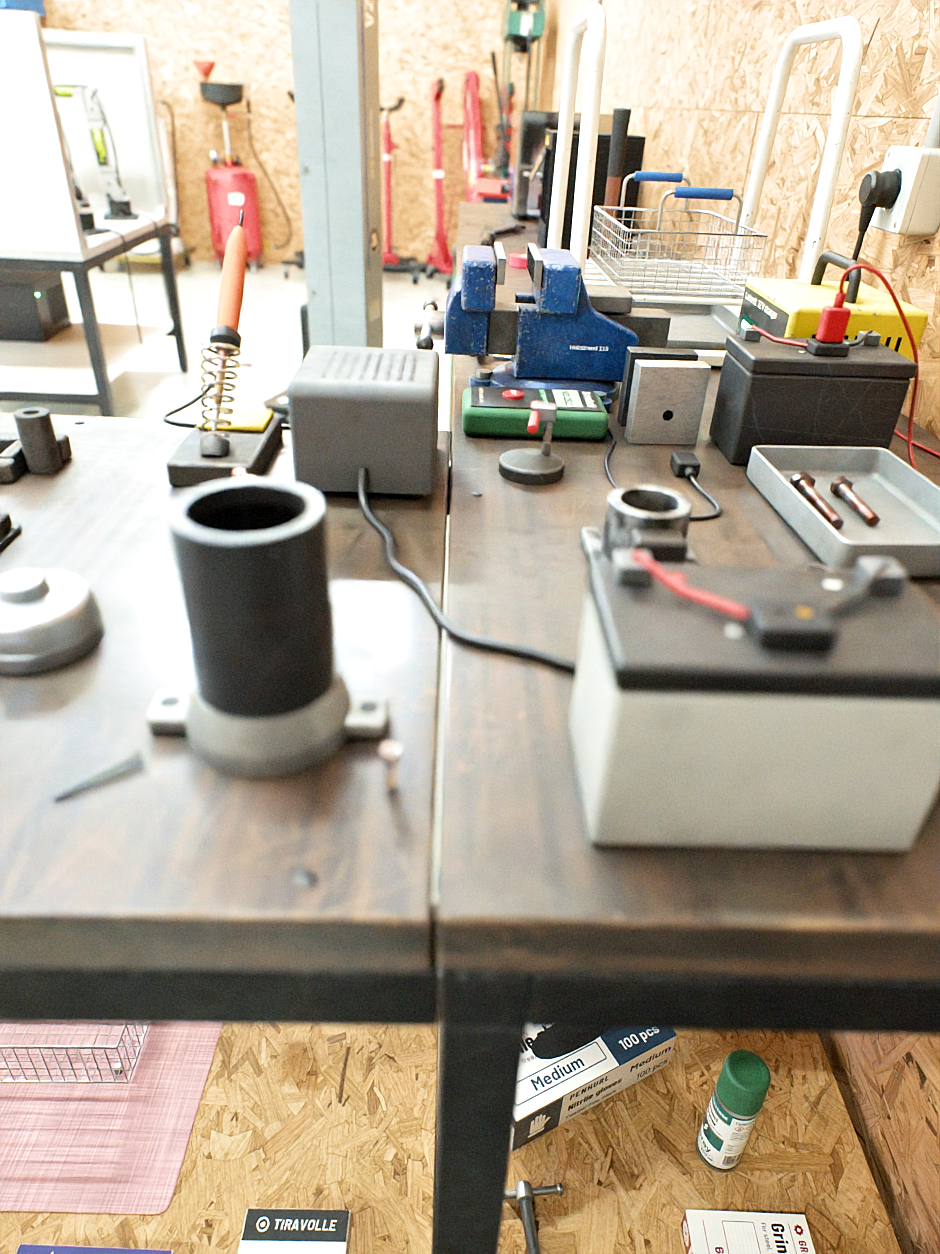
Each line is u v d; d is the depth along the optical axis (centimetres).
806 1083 106.9
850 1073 108.6
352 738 43.5
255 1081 103.9
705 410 94.4
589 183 101.5
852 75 97.1
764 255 147.4
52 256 295.0
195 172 667.7
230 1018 37.5
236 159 663.2
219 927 34.1
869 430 78.3
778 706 33.6
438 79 601.2
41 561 58.0
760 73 152.6
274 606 36.8
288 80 635.8
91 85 366.1
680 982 36.6
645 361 81.1
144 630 51.3
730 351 80.5
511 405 82.7
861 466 77.8
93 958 35.1
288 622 37.6
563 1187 95.4
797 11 136.7
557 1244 90.7
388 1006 37.2
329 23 262.8
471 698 46.9
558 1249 90.3
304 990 36.5
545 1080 98.7
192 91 638.8
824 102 125.2
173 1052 106.4
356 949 35.0
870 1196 96.2
